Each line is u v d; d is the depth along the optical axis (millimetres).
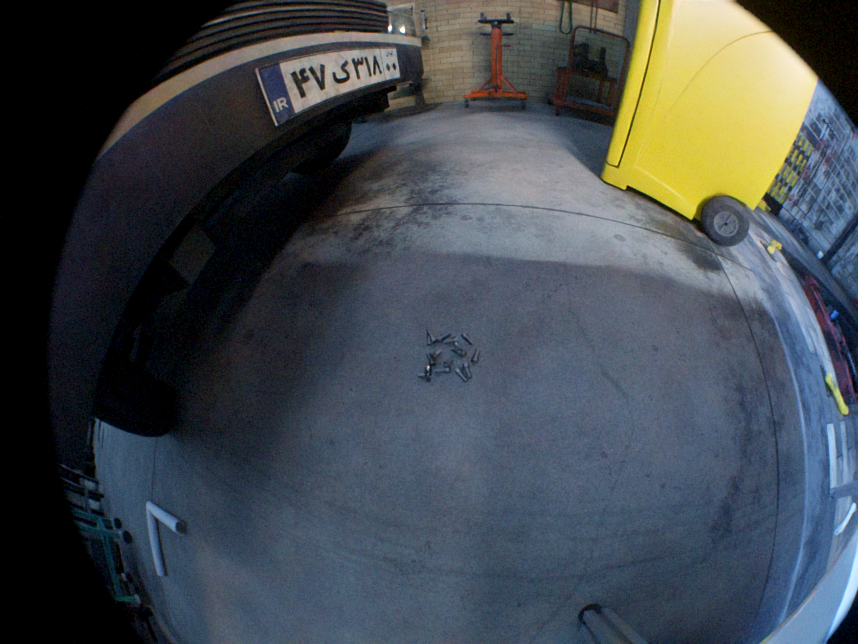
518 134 965
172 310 252
